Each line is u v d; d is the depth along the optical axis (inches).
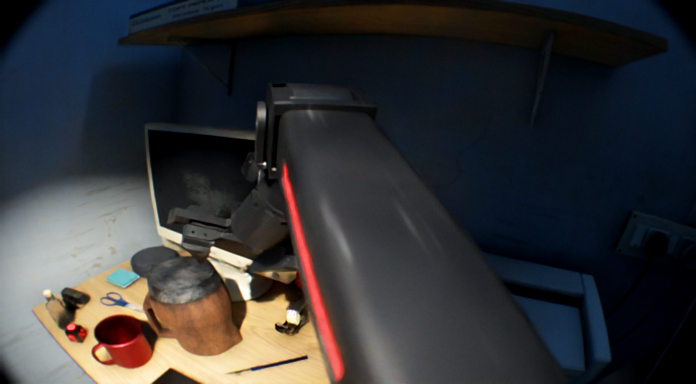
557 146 19.64
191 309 17.39
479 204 23.51
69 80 19.68
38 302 21.08
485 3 10.85
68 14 16.30
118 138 26.58
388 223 4.28
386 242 3.97
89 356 16.96
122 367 16.97
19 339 18.60
